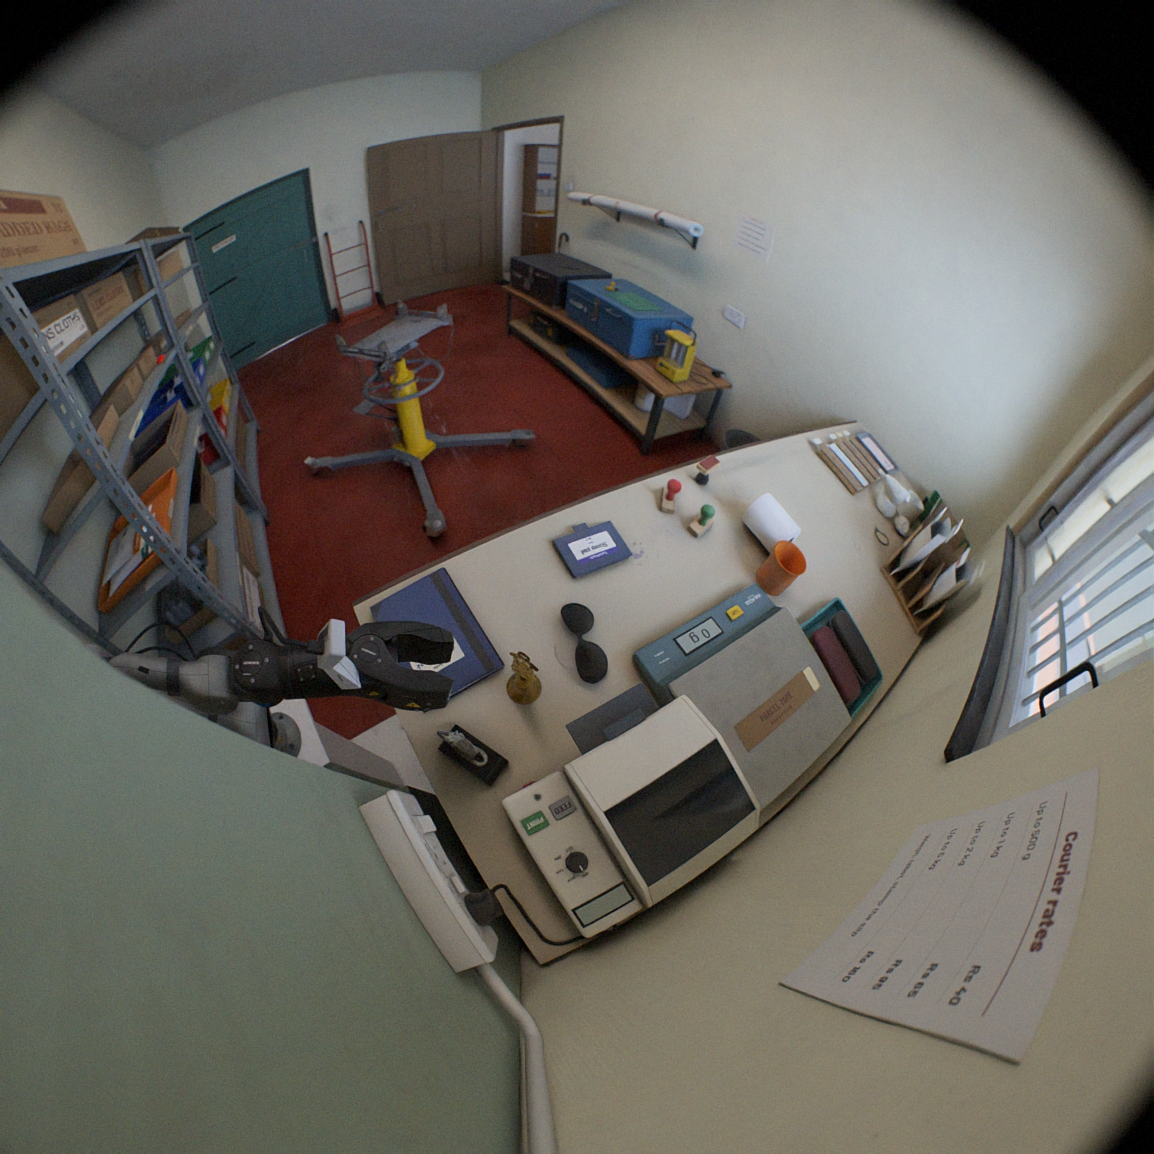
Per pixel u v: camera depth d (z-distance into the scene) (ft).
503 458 6.473
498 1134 0.347
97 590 2.387
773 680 2.175
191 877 0.349
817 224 1.729
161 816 0.357
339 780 1.250
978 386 1.383
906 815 0.986
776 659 2.221
